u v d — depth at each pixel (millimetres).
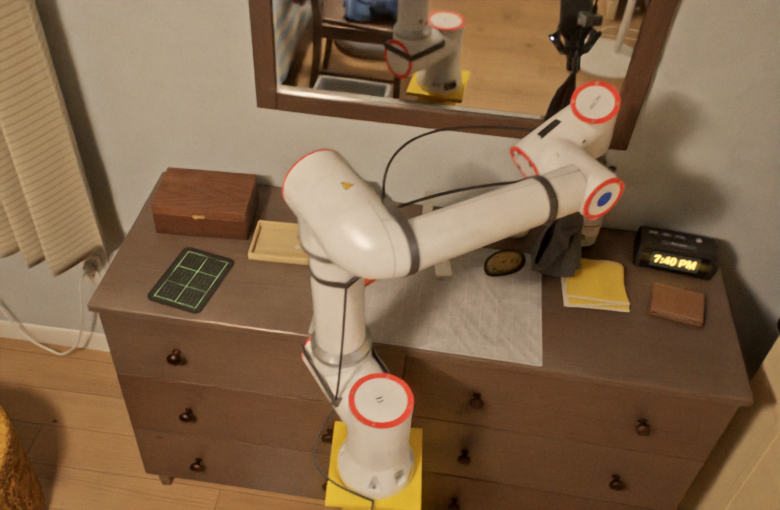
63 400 2507
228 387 1867
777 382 1743
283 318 1704
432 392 1762
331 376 1451
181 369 1845
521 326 1713
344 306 1295
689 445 1748
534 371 1639
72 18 1796
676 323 1739
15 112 1777
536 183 1219
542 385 1685
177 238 1872
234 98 1876
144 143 2014
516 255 1790
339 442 1568
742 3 1550
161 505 2264
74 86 1925
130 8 1755
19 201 1993
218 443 2047
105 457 2367
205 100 1893
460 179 1939
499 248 1890
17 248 2157
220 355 1785
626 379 1622
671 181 1853
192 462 2132
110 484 2306
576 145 1307
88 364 2610
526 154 1314
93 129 2008
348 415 1405
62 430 2429
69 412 2476
